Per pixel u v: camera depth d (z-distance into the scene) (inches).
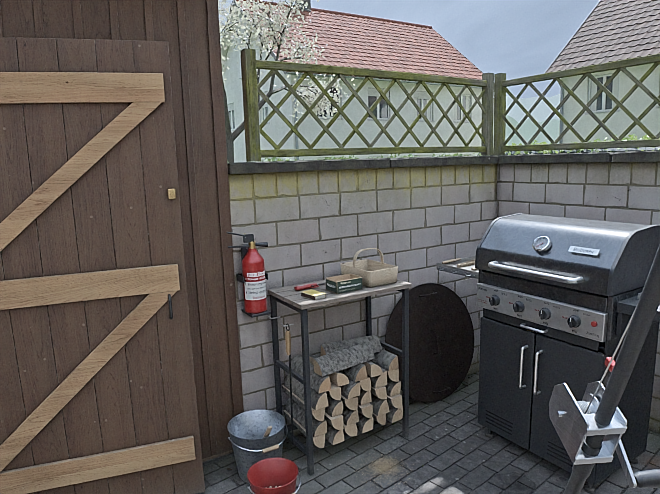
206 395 95.66
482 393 101.96
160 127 76.82
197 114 88.23
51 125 71.53
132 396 81.35
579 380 82.52
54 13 74.65
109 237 76.60
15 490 76.28
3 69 68.33
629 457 88.18
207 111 89.09
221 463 97.89
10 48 68.24
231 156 419.90
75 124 72.62
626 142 104.77
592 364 80.18
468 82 126.47
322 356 95.60
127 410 81.39
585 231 83.04
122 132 74.39
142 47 74.21
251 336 99.13
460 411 115.23
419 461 96.42
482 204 128.92
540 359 88.85
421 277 120.95
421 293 120.63
